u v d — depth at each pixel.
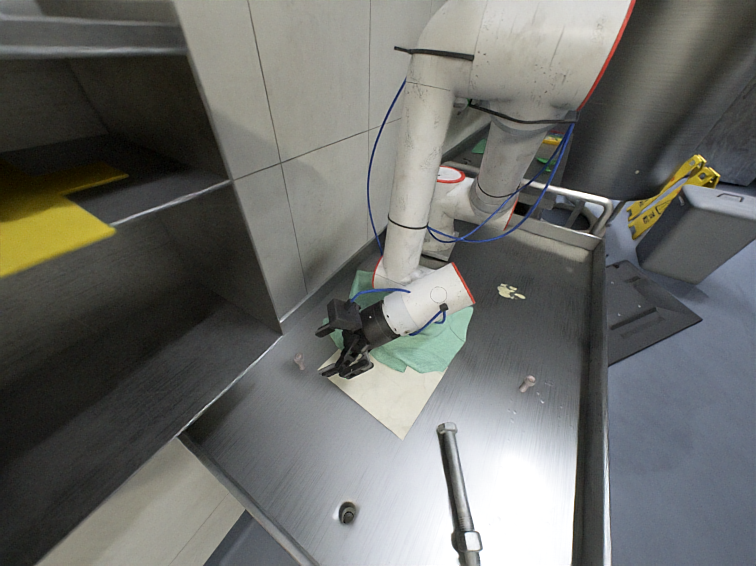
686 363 1.515
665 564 0.923
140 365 0.316
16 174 0.200
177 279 0.405
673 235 1.925
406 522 0.388
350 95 0.572
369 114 0.651
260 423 0.476
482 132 1.618
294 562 0.886
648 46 1.506
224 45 0.345
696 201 1.787
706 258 1.901
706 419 1.290
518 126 0.388
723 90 1.528
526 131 0.393
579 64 0.293
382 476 0.426
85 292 0.319
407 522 0.388
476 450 0.457
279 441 0.456
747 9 1.308
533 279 0.776
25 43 0.115
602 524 0.358
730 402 1.359
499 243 0.900
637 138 1.722
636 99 1.629
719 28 1.364
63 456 0.248
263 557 0.891
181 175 0.216
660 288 1.879
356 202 0.752
